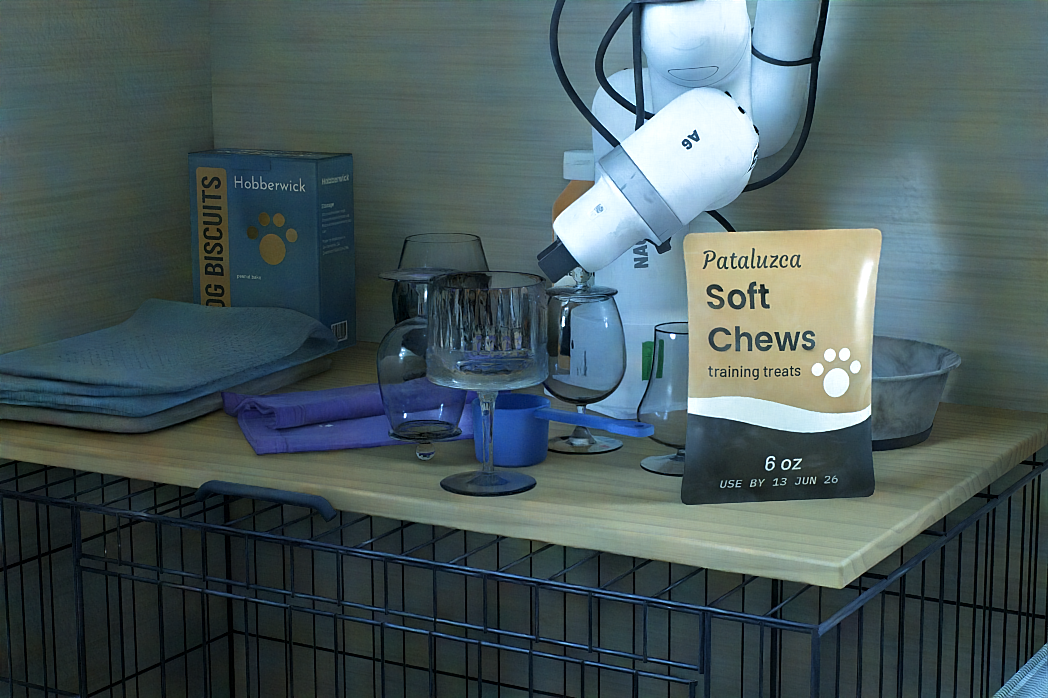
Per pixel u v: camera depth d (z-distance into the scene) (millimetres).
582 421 1478
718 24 1468
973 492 1492
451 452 1565
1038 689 1222
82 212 1980
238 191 1968
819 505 1406
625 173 1470
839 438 1402
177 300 2115
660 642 1967
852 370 1390
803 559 1283
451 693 2104
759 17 1672
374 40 2020
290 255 1953
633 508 1401
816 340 1379
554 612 2024
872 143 1776
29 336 1932
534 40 1929
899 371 1677
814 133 1802
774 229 1836
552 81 1927
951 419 1671
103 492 1999
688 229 1725
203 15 2111
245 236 1973
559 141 1933
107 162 2004
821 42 1655
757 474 1403
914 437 1577
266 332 1842
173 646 2161
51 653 1998
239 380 1737
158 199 2075
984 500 1778
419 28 1992
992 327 1749
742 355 1374
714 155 1460
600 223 1471
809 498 1421
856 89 1776
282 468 1517
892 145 1767
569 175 1811
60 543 1995
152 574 2120
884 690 1856
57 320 1963
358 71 2036
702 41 1467
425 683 2119
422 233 2029
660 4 1473
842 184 1796
